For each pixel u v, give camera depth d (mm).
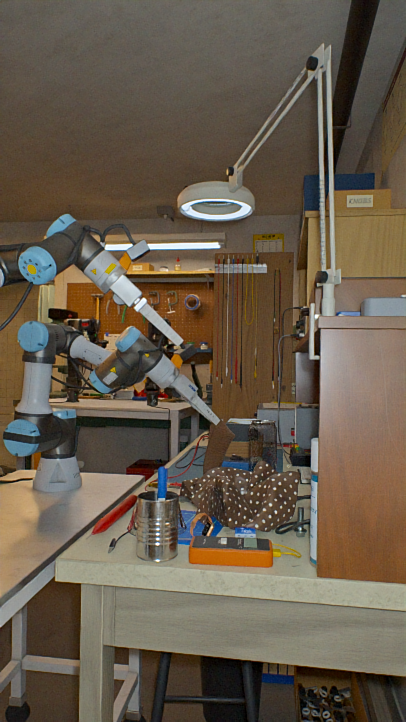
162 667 1107
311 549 774
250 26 1554
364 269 1389
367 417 720
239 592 742
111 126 2231
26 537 959
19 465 2638
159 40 1629
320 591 725
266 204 3286
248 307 2223
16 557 861
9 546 911
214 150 2464
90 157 2575
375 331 719
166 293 3569
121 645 800
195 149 2457
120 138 2349
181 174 2786
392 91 1763
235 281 2232
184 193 1304
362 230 1391
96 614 806
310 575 737
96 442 3702
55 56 1724
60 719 1554
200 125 2207
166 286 3606
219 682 1504
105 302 3673
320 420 730
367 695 1497
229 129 2240
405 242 1374
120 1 1455
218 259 2209
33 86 1915
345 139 2320
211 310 3557
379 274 1383
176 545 796
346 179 1908
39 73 1828
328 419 728
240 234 3553
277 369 2203
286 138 2320
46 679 1747
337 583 721
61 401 2820
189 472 1406
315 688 1682
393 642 739
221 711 1507
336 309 1027
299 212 3447
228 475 1110
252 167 2670
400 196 1617
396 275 1377
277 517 915
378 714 1362
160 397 3381
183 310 3587
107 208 3430
